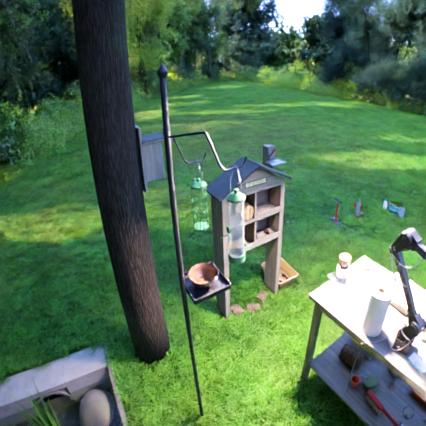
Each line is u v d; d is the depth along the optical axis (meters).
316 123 10.493
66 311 2.474
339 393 1.570
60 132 8.901
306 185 5.144
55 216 4.274
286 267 2.993
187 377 1.955
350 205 4.312
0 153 6.014
